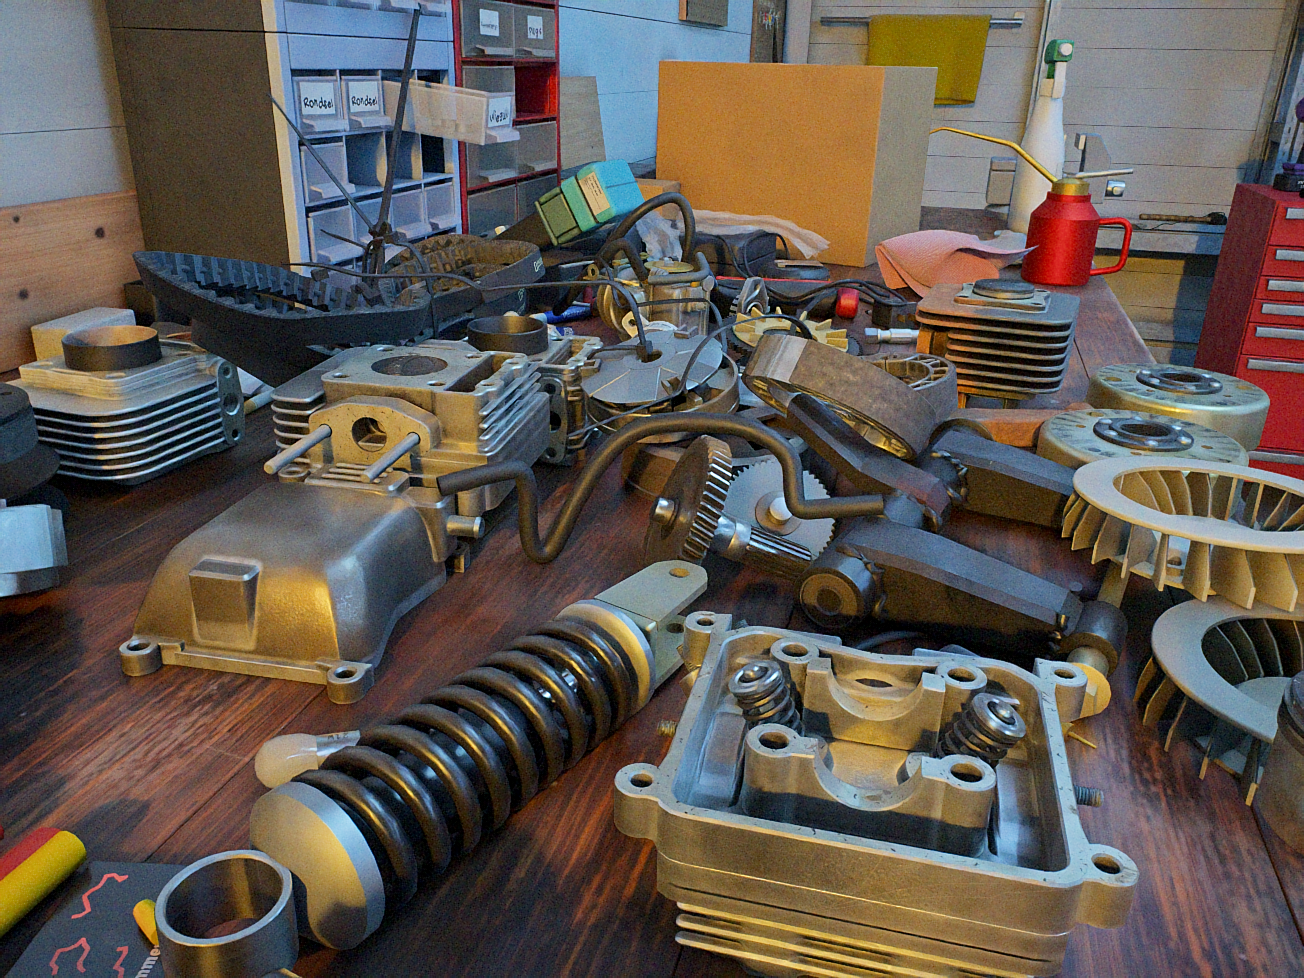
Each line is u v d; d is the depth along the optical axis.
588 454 0.657
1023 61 4.296
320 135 0.871
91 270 0.853
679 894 0.274
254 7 0.798
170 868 0.312
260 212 0.860
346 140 0.978
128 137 0.869
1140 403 0.686
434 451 0.496
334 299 0.716
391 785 0.291
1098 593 0.499
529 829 0.337
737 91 1.294
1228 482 0.514
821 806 0.290
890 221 1.336
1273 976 0.290
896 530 0.468
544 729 0.330
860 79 1.216
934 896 0.254
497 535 0.543
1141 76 4.201
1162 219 4.269
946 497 0.525
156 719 0.387
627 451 0.603
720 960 0.290
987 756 0.297
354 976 0.282
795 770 0.288
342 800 0.282
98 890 0.303
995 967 0.258
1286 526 0.479
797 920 0.267
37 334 0.792
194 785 0.353
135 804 0.344
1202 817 0.351
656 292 0.852
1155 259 4.427
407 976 0.282
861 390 0.521
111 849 0.324
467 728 0.311
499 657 0.348
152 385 0.594
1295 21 3.966
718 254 1.097
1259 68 4.085
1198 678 0.375
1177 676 0.376
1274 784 0.270
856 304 1.003
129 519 0.550
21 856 0.301
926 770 0.280
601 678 0.386
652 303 0.796
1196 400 0.683
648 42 2.290
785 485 0.479
